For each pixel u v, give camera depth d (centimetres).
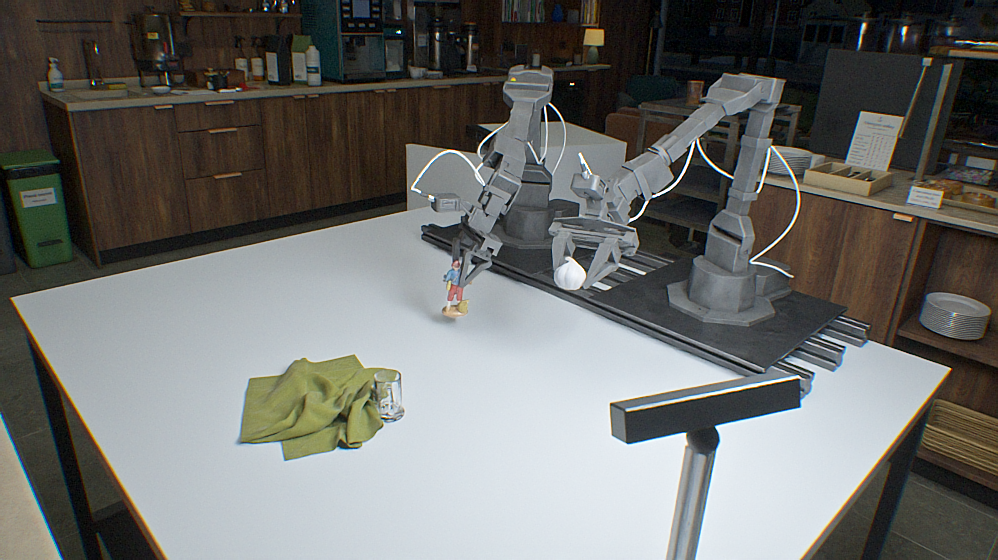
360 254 166.0
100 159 344.0
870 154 232.1
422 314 135.1
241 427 97.1
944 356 223.6
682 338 120.1
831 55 253.9
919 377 117.8
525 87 139.6
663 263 156.5
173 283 145.2
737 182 126.0
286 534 78.0
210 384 107.8
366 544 77.1
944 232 215.0
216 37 423.4
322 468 89.4
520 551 76.9
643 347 125.1
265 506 82.3
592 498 85.8
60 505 192.2
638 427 49.9
